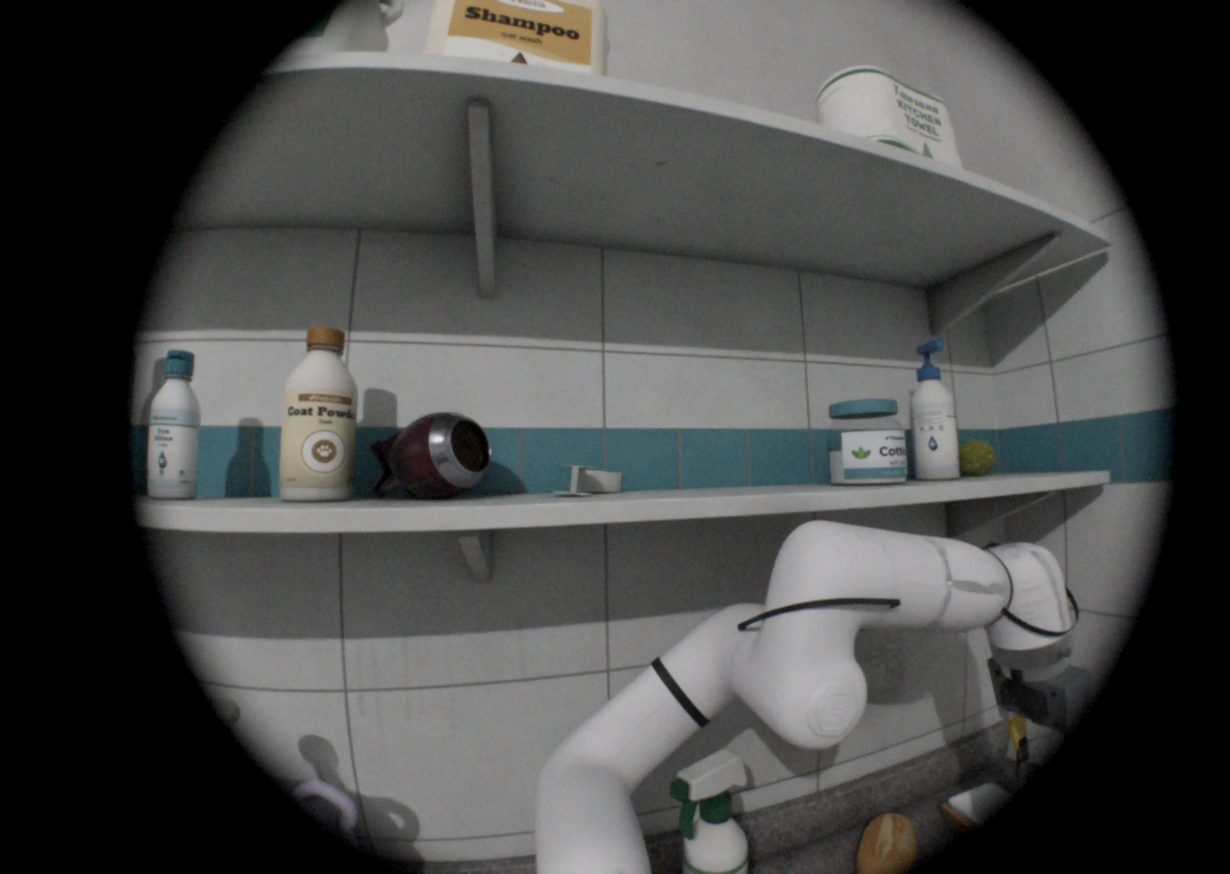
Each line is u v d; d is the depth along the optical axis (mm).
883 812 596
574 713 523
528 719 508
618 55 654
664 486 585
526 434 546
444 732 481
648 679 402
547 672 520
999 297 760
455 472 405
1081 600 605
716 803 421
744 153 416
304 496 370
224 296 465
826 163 428
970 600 324
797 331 668
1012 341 739
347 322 503
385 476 445
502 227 537
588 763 353
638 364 595
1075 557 623
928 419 582
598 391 576
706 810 420
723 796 426
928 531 696
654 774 539
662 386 600
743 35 728
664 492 487
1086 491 613
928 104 581
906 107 561
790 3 775
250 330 471
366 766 451
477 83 320
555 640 527
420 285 531
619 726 382
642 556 567
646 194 482
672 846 510
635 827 296
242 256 475
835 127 572
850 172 441
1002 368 759
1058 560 650
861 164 427
